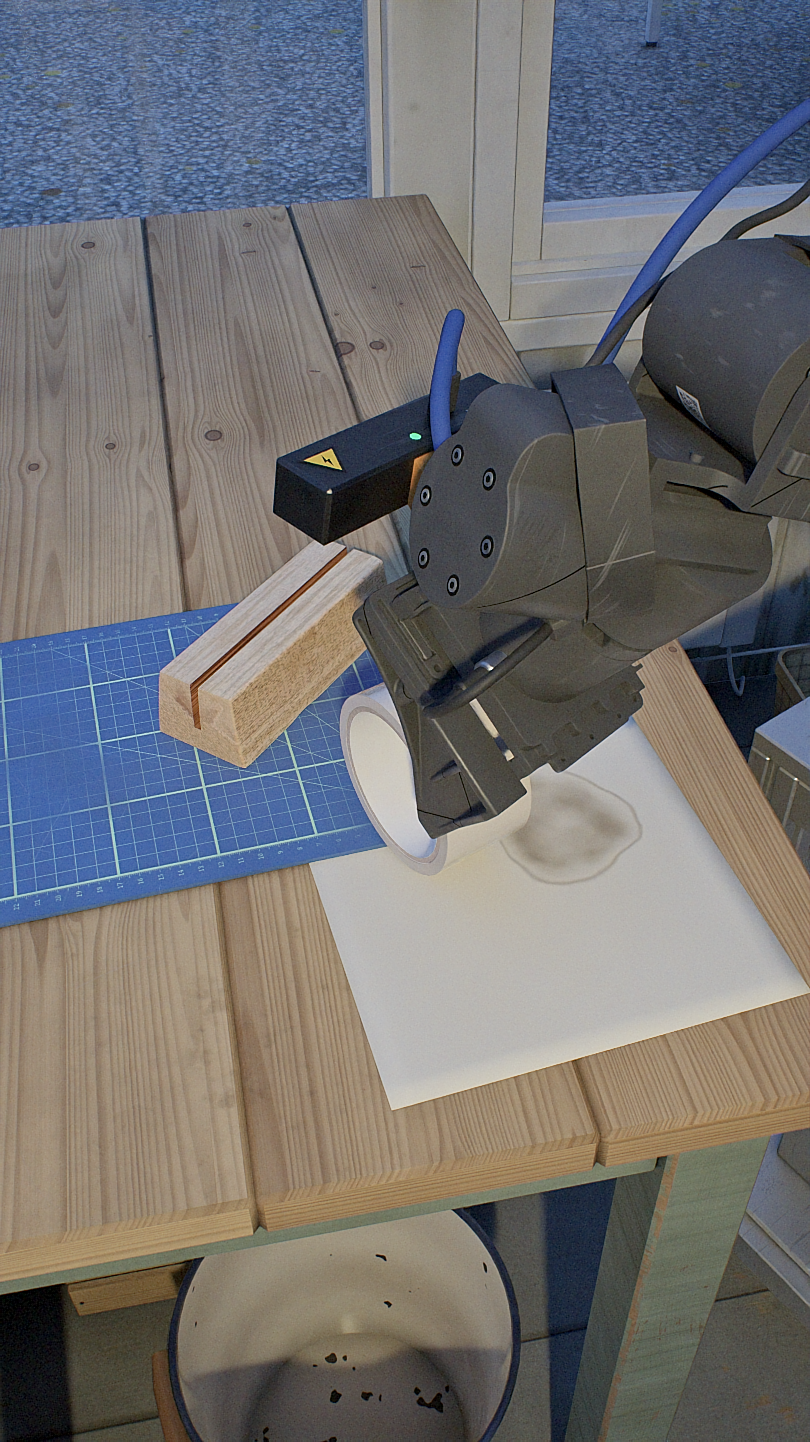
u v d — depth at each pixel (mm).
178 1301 995
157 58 4327
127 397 1013
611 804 681
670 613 451
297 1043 574
